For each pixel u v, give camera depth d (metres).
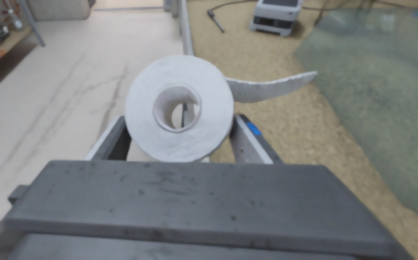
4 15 2.257
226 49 0.479
